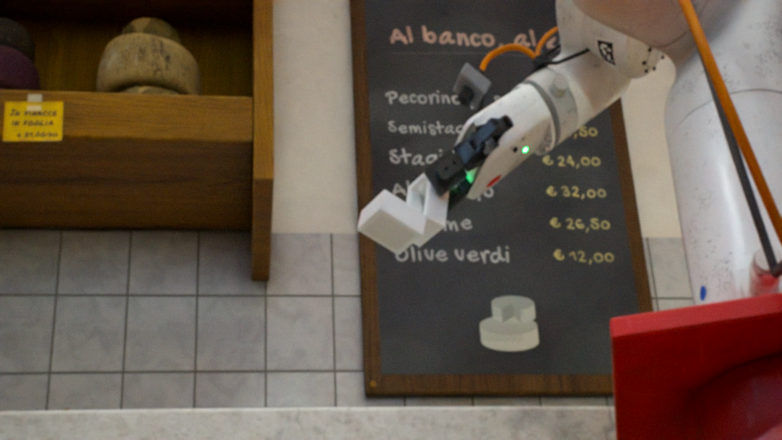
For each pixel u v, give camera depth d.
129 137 1.591
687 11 0.718
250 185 1.732
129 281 1.769
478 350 1.769
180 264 1.790
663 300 1.858
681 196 0.822
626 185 1.925
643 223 1.924
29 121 1.580
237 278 1.791
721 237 0.777
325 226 1.855
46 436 1.041
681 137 0.827
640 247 1.878
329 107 1.951
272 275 1.800
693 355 0.708
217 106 1.626
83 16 1.938
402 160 1.896
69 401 1.681
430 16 2.025
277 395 1.719
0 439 1.036
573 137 1.953
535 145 1.385
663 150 1.989
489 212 1.873
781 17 0.849
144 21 1.770
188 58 1.747
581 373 1.773
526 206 1.886
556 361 1.777
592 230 1.881
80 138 1.584
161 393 1.701
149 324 1.743
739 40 0.828
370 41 1.989
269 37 1.685
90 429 1.048
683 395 0.751
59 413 1.051
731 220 0.775
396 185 1.875
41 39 1.928
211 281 1.784
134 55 1.704
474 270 1.826
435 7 2.035
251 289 1.786
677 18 0.853
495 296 1.811
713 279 0.775
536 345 1.784
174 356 1.727
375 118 1.924
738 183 0.782
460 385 1.743
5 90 1.599
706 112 0.813
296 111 1.940
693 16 0.713
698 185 0.803
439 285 1.808
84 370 1.702
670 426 0.789
